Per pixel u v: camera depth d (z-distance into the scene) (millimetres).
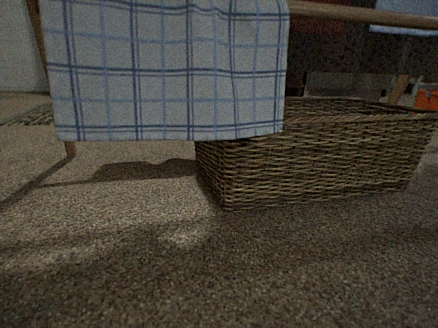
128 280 296
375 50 628
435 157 762
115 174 576
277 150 403
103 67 227
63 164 621
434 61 671
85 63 222
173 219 416
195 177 574
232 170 399
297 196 493
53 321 247
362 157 463
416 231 405
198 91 248
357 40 563
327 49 589
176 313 259
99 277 299
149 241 362
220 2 240
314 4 271
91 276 300
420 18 314
